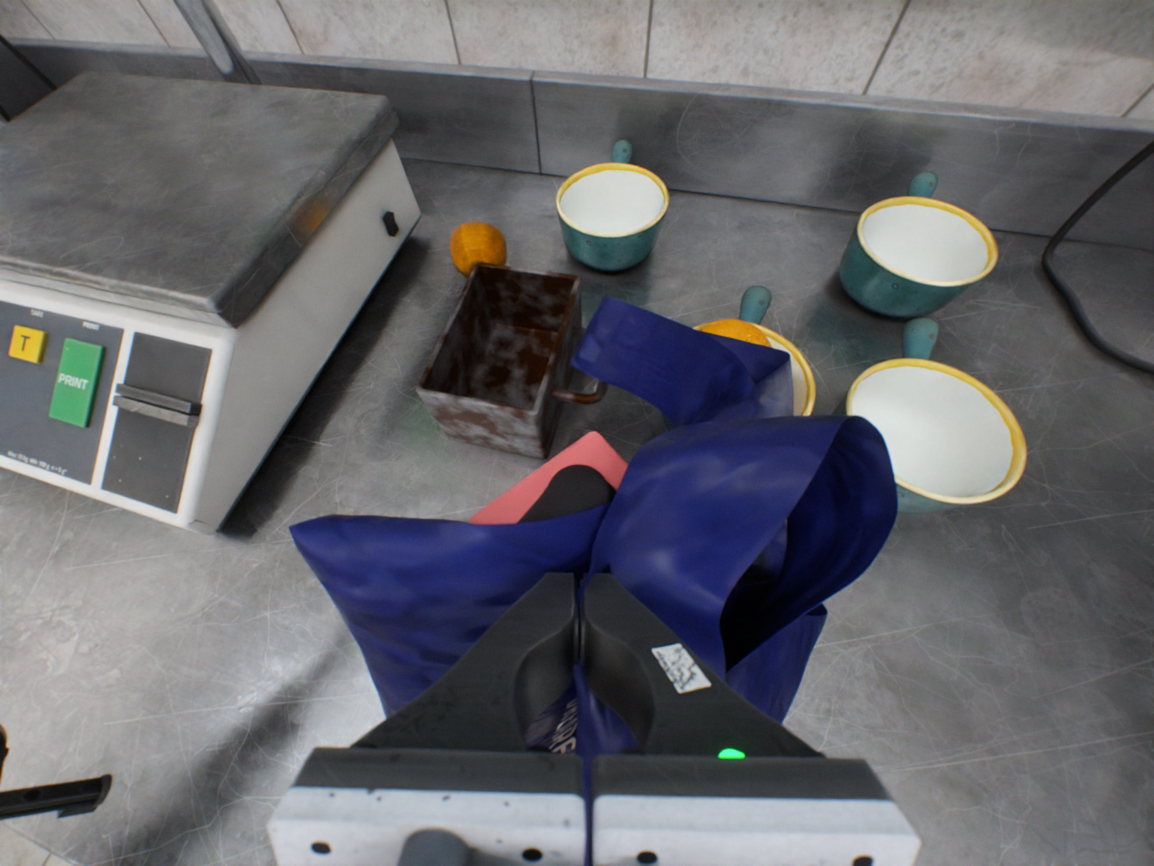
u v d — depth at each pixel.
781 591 0.201
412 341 0.411
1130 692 0.252
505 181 0.516
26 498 0.359
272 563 0.321
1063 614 0.273
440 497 0.337
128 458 0.298
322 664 0.287
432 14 0.425
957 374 0.293
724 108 0.406
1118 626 0.268
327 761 0.064
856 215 0.452
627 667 0.102
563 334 0.309
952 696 0.257
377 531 0.134
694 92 0.401
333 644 0.293
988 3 0.317
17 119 0.394
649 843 0.056
